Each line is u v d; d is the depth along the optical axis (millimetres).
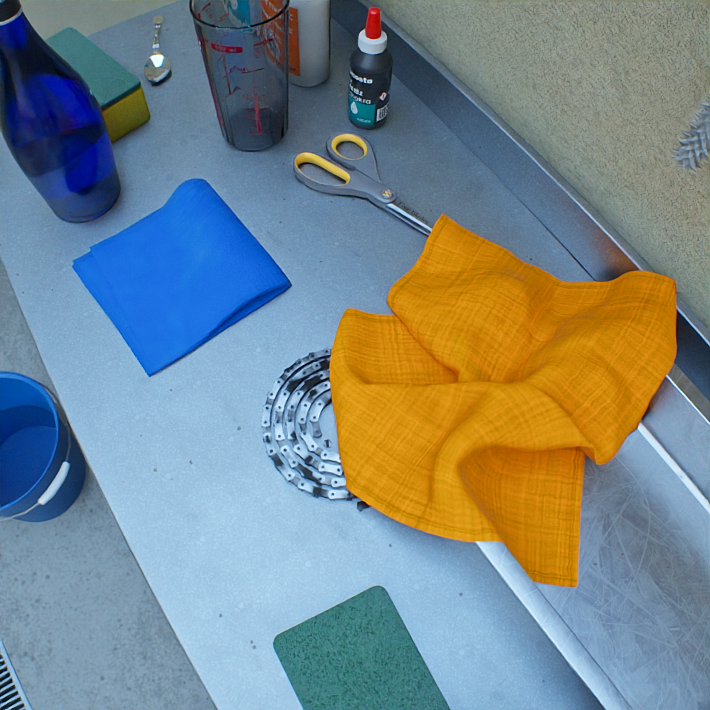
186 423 523
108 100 621
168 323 557
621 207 575
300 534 484
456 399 496
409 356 549
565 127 586
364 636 423
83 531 1298
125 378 539
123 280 577
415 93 707
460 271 585
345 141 673
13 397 1259
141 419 523
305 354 555
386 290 587
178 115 687
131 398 531
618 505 496
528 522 486
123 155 658
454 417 490
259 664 439
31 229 611
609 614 456
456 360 521
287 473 499
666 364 472
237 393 537
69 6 1250
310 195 637
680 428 490
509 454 504
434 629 454
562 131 592
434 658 444
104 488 495
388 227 621
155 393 534
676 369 480
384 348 550
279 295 582
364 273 595
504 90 634
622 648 444
